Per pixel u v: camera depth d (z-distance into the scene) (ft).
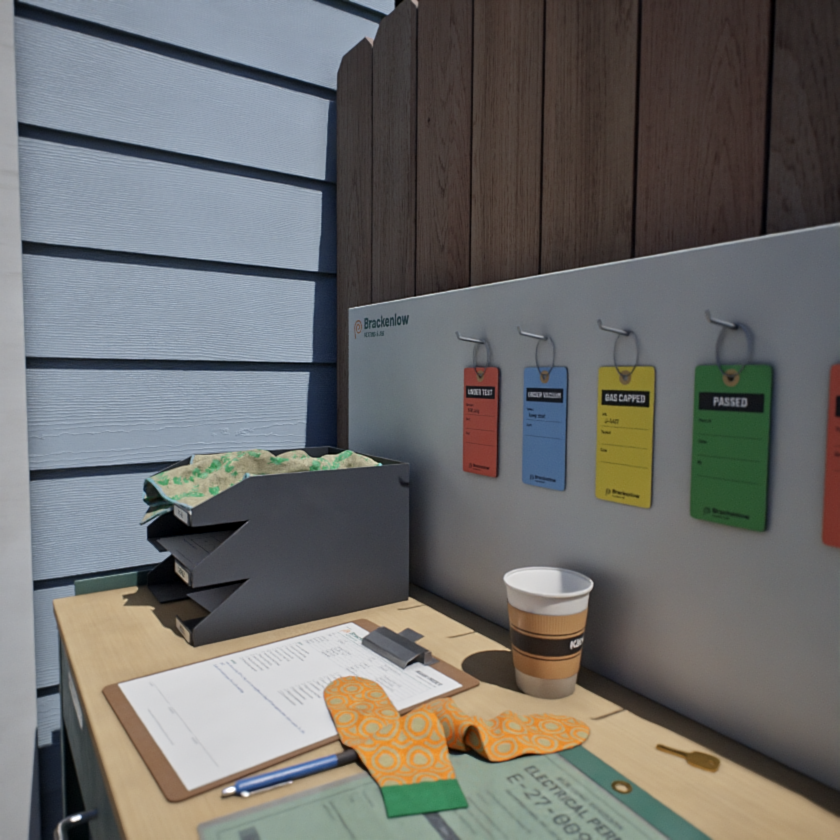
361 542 2.907
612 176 2.380
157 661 2.395
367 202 3.873
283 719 1.978
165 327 3.713
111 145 3.525
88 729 2.032
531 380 2.542
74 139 3.426
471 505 2.891
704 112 2.074
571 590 2.296
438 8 3.230
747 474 1.824
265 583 2.664
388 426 3.461
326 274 4.280
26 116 3.273
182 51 3.700
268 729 1.922
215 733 1.898
